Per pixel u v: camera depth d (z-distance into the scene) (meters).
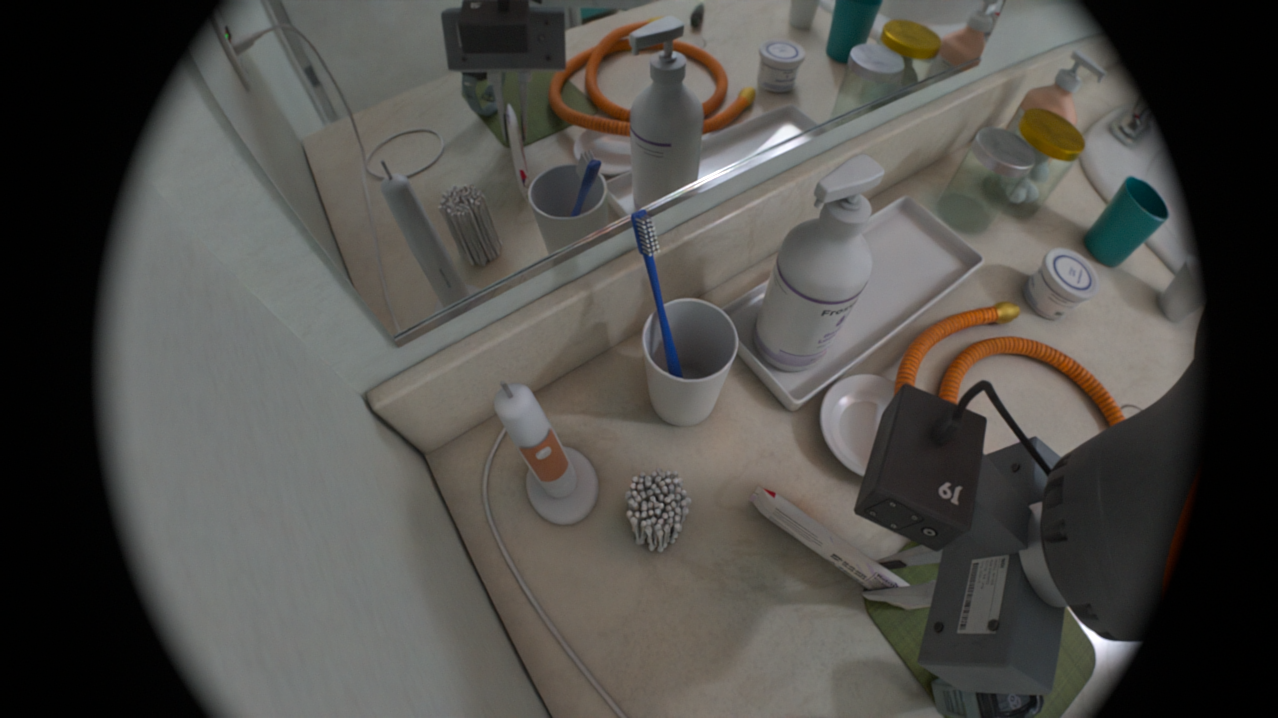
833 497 0.410
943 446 0.226
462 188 0.273
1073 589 0.183
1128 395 0.452
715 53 0.303
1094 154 0.620
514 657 0.352
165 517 0.108
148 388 0.125
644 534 0.382
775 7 0.300
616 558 0.388
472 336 0.370
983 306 0.505
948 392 0.438
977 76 0.548
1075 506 0.187
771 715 0.333
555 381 0.464
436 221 0.278
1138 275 0.531
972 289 0.516
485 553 0.390
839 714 0.332
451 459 0.428
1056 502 0.203
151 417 0.121
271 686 0.113
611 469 0.423
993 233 0.557
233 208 0.207
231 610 0.115
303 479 0.199
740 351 0.465
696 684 0.344
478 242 0.308
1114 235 0.503
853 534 0.395
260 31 0.159
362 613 0.185
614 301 0.422
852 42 0.368
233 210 0.208
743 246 0.484
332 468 0.235
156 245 0.162
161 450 0.119
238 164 0.195
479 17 0.209
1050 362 0.463
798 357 0.435
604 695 0.338
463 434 0.439
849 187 0.292
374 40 0.190
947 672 0.239
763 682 0.344
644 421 0.444
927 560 0.323
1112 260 0.525
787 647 0.356
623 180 0.343
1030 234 0.558
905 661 0.346
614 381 0.464
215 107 0.172
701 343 0.427
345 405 0.306
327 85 0.192
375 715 0.151
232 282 0.224
